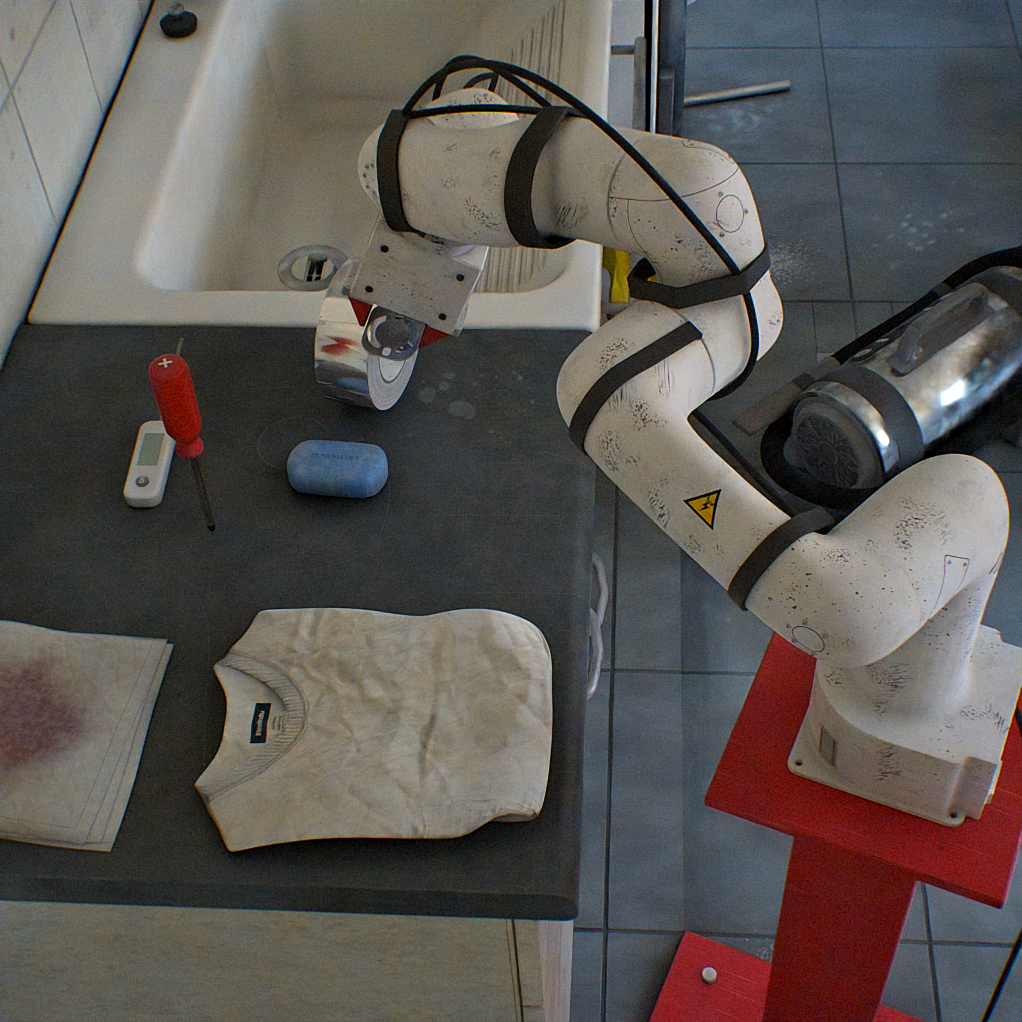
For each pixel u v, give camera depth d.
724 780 1.150
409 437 1.415
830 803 1.133
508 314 1.520
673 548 2.453
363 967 1.219
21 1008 1.321
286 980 1.246
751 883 2.065
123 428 1.439
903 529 0.935
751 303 0.998
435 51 2.127
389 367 1.436
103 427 1.441
